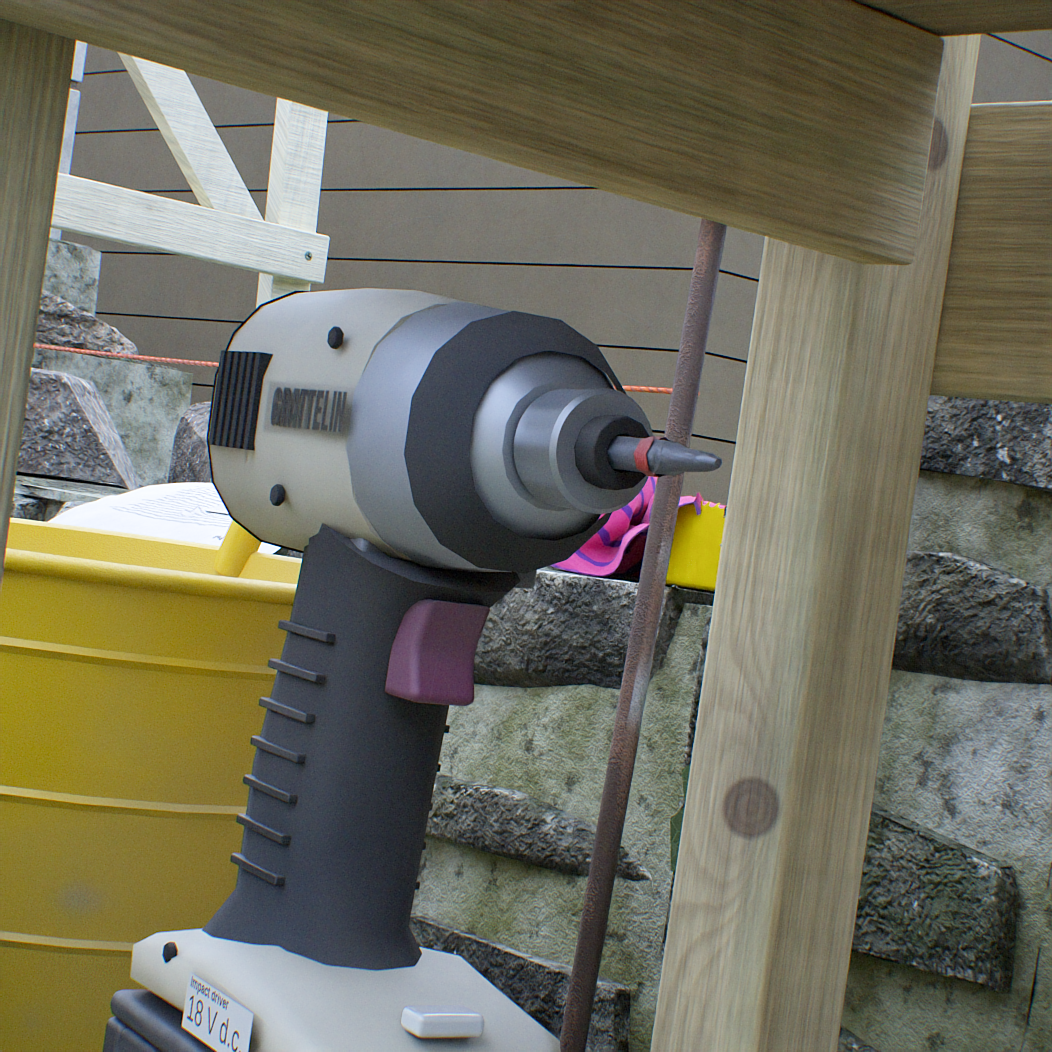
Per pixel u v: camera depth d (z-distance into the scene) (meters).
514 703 1.118
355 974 0.482
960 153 0.770
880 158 0.706
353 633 0.483
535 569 0.465
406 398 0.450
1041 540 0.915
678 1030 0.768
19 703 0.773
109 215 1.884
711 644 0.774
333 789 0.489
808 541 0.747
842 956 0.771
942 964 0.903
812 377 0.753
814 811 0.753
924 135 0.720
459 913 1.126
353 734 0.487
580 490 0.432
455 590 0.472
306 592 0.499
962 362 0.767
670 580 1.139
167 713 0.784
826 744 0.753
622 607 1.057
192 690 0.785
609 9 0.619
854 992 0.947
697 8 0.643
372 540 0.475
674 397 1.016
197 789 0.795
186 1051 0.481
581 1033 1.008
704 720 0.773
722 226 1.016
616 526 1.151
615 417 0.427
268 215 2.040
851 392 0.743
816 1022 0.765
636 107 0.630
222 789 0.801
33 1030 0.794
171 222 1.927
